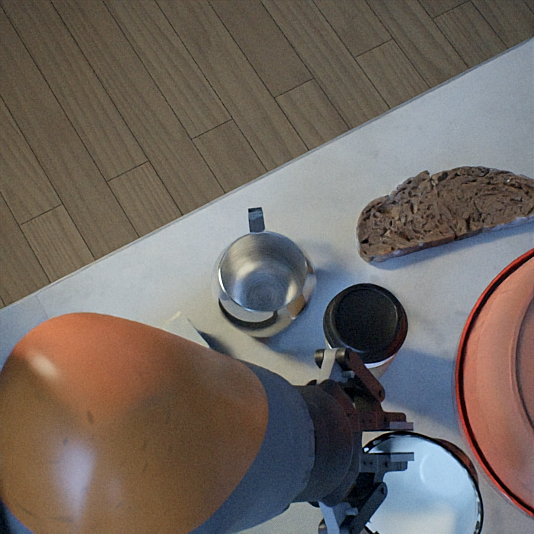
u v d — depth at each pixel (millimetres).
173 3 2138
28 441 626
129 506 626
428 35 2109
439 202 1146
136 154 2024
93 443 611
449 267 1137
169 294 1128
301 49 2100
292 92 2068
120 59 2095
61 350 632
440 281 1131
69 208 1987
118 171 2012
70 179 2007
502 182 1156
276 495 730
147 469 621
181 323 1082
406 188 1152
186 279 1134
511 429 925
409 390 1091
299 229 1153
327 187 1169
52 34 2115
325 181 1172
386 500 957
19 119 2051
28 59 2096
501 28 2114
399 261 1139
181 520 645
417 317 1118
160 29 2118
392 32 2112
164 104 2060
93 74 2084
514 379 911
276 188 1169
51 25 2123
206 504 655
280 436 722
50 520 638
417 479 969
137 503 626
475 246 1145
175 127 2043
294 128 2041
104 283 1133
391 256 1134
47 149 2029
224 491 666
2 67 2091
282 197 1166
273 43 2105
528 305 920
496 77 1215
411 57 2092
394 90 2068
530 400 910
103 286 1132
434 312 1120
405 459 920
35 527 649
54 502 629
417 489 969
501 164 1178
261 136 2036
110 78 2081
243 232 1152
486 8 2130
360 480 896
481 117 1198
